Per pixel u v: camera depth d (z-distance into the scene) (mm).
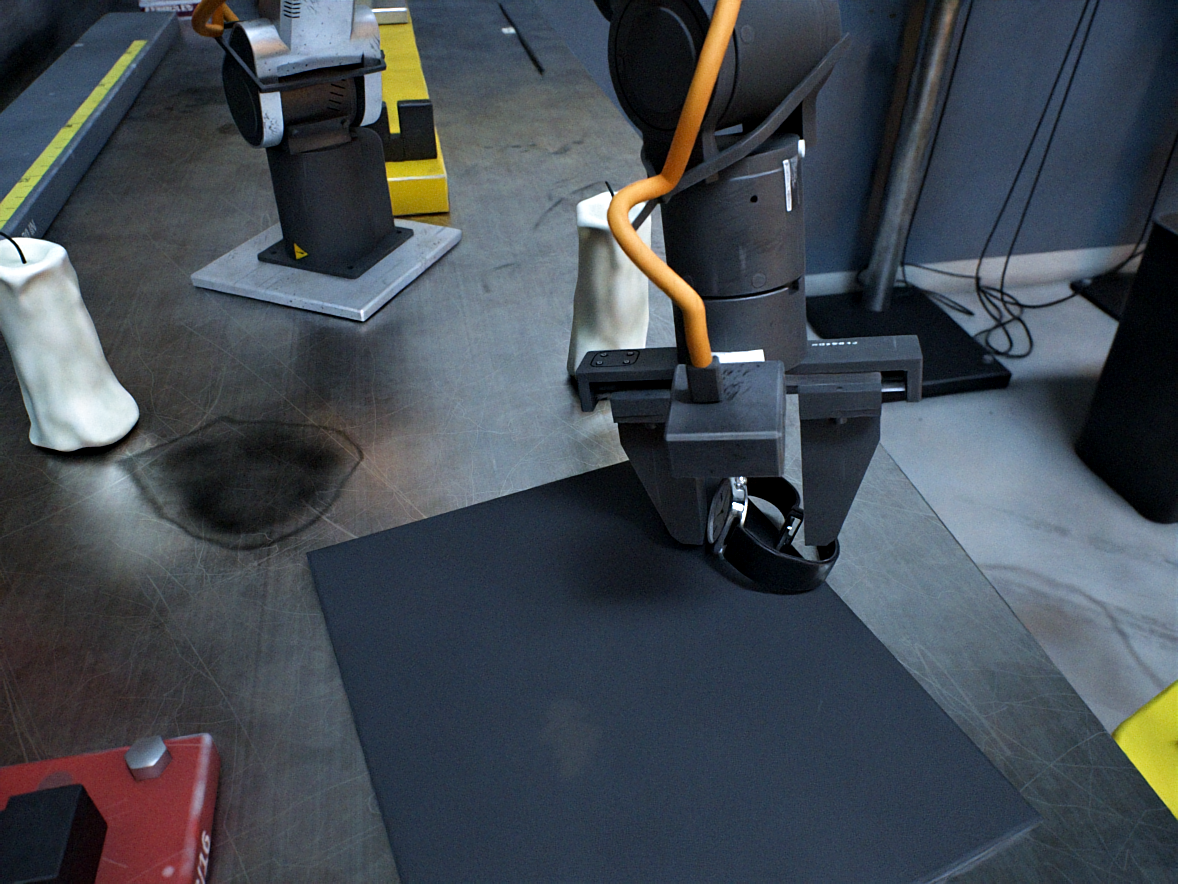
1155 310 1695
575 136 955
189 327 619
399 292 663
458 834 319
